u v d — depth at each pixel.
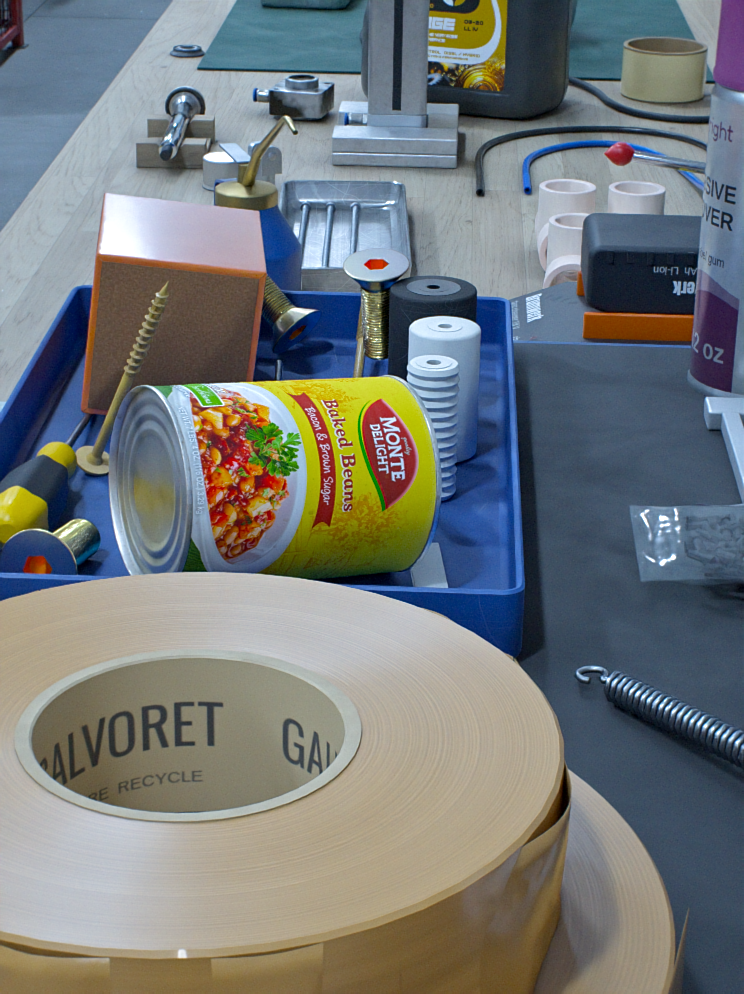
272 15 2.474
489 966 0.475
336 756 0.534
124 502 0.791
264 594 0.587
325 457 0.757
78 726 0.543
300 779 0.554
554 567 0.832
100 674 0.543
